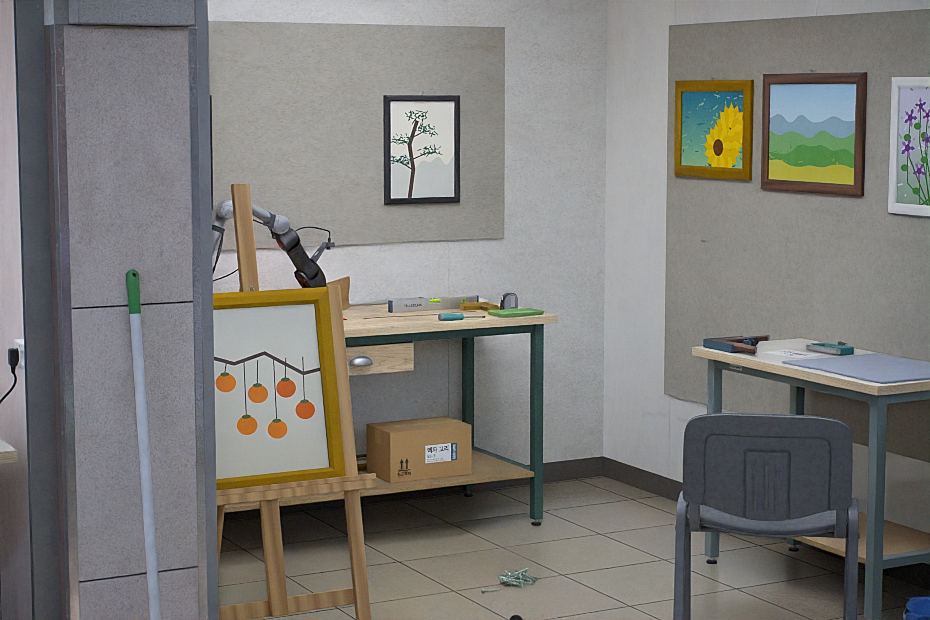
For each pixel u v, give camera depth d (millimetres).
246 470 4802
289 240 6638
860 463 6399
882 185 6195
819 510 5032
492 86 7475
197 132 3969
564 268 7752
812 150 6507
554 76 7626
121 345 3939
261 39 6963
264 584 6187
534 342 6944
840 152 6369
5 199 4693
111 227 3900
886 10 6142
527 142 7597
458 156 7411
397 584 6186
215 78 6891
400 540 6801
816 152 6487
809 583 6199
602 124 7767
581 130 7719
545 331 7740
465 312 7015
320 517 7174
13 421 4755
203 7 4036
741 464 5023
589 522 7088
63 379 3886
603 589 6124
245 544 6741
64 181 3837
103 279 3904
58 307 3889
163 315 3978
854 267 6351
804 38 6525
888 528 6085
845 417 6441
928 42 5952
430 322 6703
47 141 3896
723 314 7068
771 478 5012
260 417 4837
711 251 7116
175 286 3984
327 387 4926
